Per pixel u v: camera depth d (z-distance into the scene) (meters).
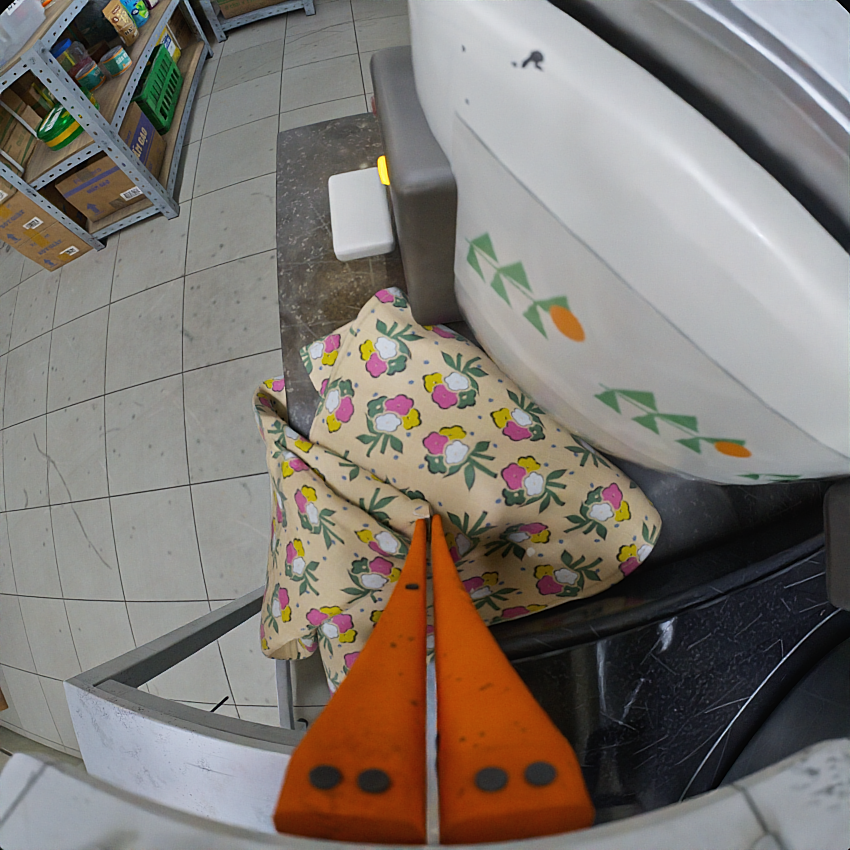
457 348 0.191
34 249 0.985
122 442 1.044
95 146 0.729
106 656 0.959
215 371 1.059
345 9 1.290
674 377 0.081
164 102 1.029
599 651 0.135
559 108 0.052
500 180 0.078
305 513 0.182
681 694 0.130
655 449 0.124
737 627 0.133
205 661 0.957
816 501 0.199
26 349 1.107
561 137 0.055
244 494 1.014
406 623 0.088
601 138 0.050
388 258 0.226
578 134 0.053
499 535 0.186
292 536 0.195
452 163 0.093
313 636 0.214
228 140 1.178
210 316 1.082
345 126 0.242
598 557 0.177
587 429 0.147
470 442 0.174
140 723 0.255
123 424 1.050
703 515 0.202
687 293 0.059
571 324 0.096
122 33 0.717
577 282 0.081
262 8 1.201
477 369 0.190
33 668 0.950
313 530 0.181
